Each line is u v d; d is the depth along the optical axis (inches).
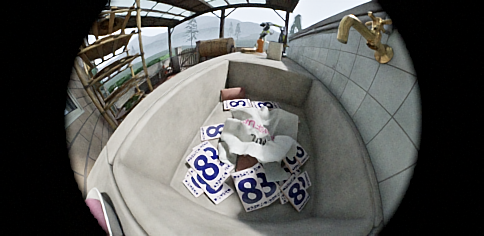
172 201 2.92
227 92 15.92
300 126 13.45
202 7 43.02
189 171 7.55
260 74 15.57
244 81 17.32
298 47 25.06
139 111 4.16
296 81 14.32
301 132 12.57
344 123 5.13
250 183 7.10
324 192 4.40
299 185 6.50
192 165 7.42
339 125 5.83
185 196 5.52
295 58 30.04
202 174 7.02
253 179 7.32
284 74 14.24
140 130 3.34
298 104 17.28
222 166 8.26
